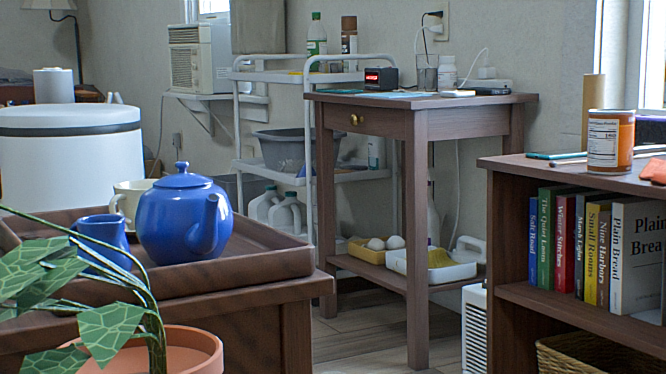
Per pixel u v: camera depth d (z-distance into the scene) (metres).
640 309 1.639
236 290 0.919
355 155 3.216
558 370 1.754
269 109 3.864
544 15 2.271
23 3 6.193
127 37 5.742
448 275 2.313
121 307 0.599
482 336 2.064
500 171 1.726
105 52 6.276
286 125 3.724
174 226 0.964
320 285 0.960
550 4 2.249
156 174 5.302
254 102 3.879
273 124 3.842
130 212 1.151
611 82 2.139
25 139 2.011
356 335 2.524
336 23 3.248
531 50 2.325
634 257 1.614
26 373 0.564
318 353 2.384
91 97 4.364
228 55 4.082
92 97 4.366
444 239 2.761
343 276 2.851
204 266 0.902
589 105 1.850
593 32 2.105
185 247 0.973
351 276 2.867
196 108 4.665
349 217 3.304
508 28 2.398
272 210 3.038
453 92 2.175
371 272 2.445
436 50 2.702
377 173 2.860
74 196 2.035
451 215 2.714
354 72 2.822
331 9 3.271
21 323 0.832
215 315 0.938
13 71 6.295
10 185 2.050
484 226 2.573
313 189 3.553
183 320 0.890
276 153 3.032
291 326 0.973
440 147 2.731
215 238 0.951
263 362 0.973
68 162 2.020
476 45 2.526
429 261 2.432
